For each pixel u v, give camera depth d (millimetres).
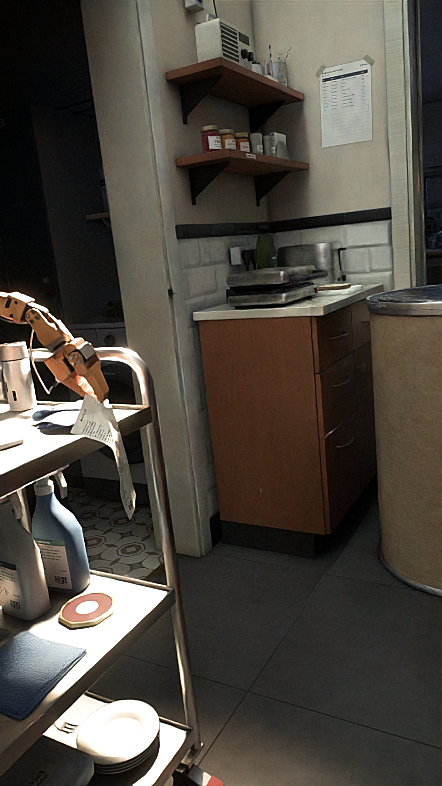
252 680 1595
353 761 1318
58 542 1126
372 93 2386
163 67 1990
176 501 2251
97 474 2860
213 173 2099
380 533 2116
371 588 1954
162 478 1084
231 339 2109
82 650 972
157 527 2329
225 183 2366
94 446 922
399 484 1901
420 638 1691
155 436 1065
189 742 1182
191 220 2159
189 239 2155
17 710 853
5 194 2795
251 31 2527
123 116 1953
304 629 1783
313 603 1906
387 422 1901
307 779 1285
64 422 965
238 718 1472
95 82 1971
